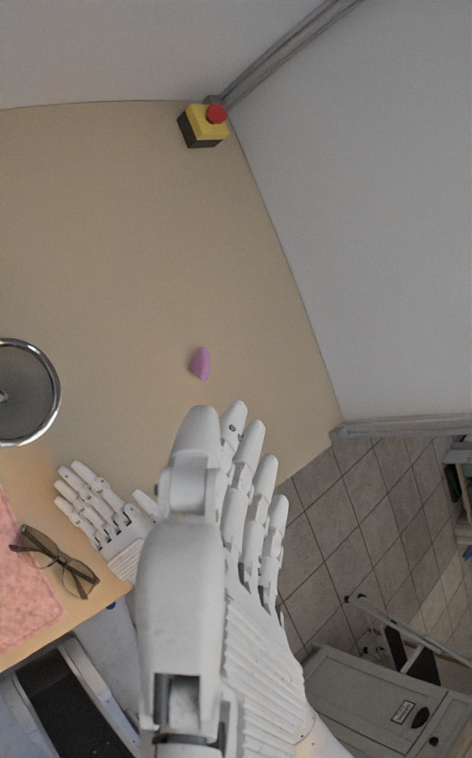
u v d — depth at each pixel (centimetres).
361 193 70.5
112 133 67.7
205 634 8.3
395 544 234.9
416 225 65.6
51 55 49.3
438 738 113.9
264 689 12.4
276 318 85.2
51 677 73.4
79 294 62.3
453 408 72.8
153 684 8.3
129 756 55.8
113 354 64.6
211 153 80.2
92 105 65.7
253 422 23.3
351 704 144.1
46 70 52.1
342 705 145.4
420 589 248.9
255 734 10.7
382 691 144.2
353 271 78.2
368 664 159.8
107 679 96.0
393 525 234.9
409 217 65.9
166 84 69.3
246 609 14.5
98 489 46.9
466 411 71.0
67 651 79.1
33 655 93.2
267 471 22.8
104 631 97.9
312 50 64.5
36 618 52.4
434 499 265.3
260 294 83.4
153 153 72.3
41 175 59.9
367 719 134.3
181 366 71.4
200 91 76.1
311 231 81.6
